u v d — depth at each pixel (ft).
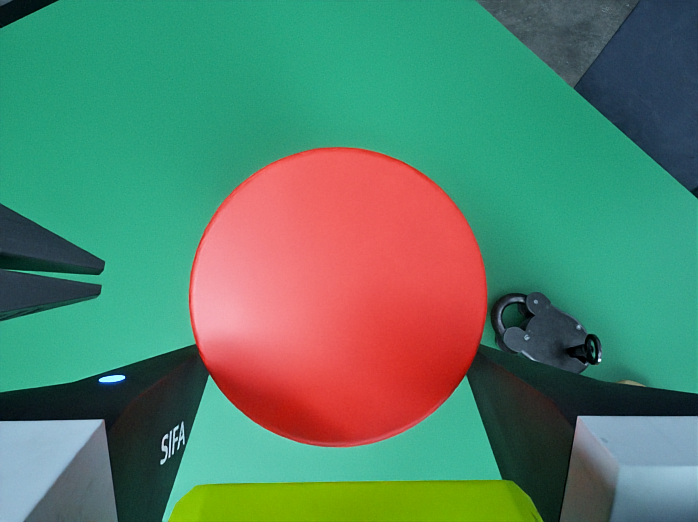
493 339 1.449
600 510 0.218
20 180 1.584
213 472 1.305
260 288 0.358
